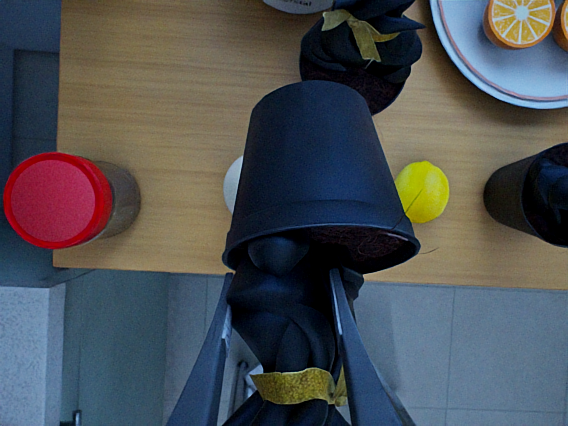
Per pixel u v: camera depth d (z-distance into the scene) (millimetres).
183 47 447
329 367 185
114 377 819
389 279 467
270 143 197
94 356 711
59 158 335
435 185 406
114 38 443
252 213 182
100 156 447
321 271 200
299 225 163
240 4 448
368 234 203
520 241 472
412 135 462
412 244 206
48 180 335
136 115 447
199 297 1379
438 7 435
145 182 450
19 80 1325
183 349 1383
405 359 1419
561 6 423
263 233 169
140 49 445
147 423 1100
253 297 164
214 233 456
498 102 465
